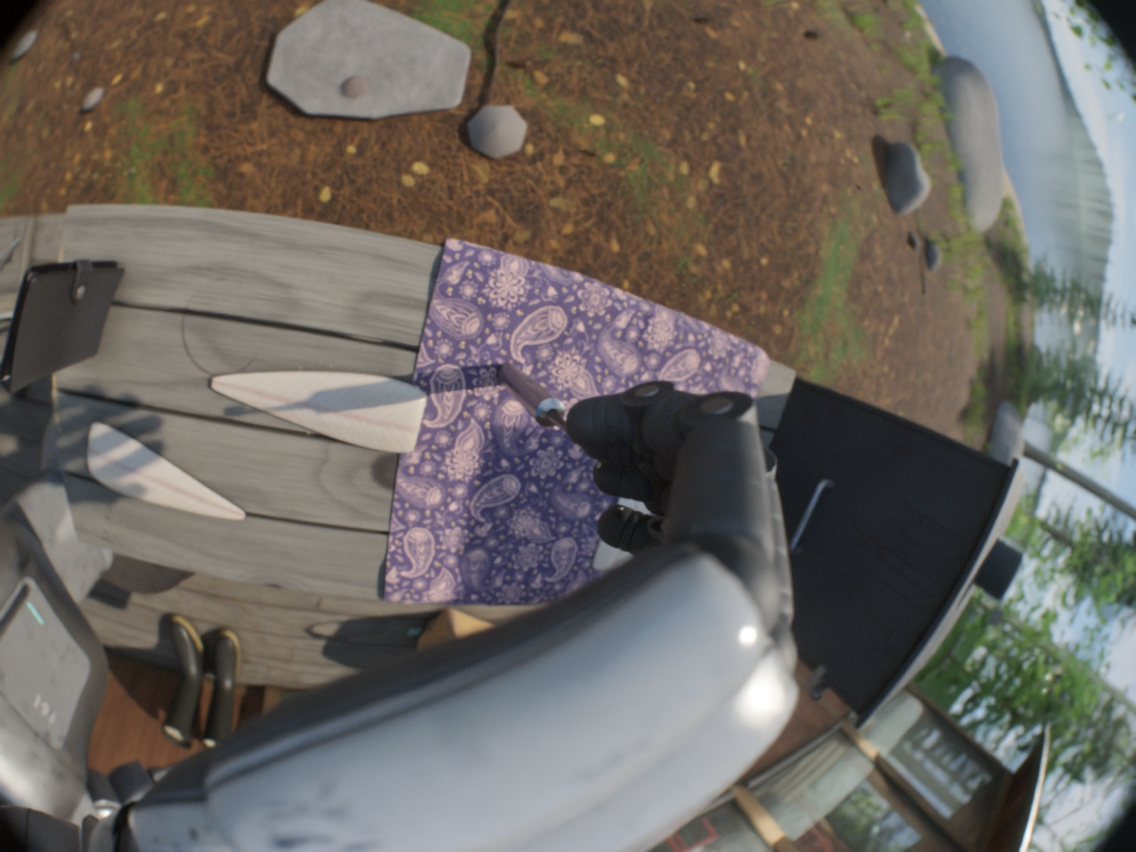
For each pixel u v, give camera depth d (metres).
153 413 0.277
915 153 1.227
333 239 0.302
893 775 1.194
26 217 0.321
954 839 0.646
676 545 0.059
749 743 0.052
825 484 0.549
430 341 0.366
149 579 0.618
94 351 0.221
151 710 0.737
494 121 0.802
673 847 1.788
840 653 0.481
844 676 0.462
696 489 0.074
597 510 0.505
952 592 0.344
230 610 0.994
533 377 0.416
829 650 0.500
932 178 1.606
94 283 0.180
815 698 0.489
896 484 0.463
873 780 1.826
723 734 0.051
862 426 0.528
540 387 0.317
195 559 0.336
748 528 0.062
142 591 0.615
